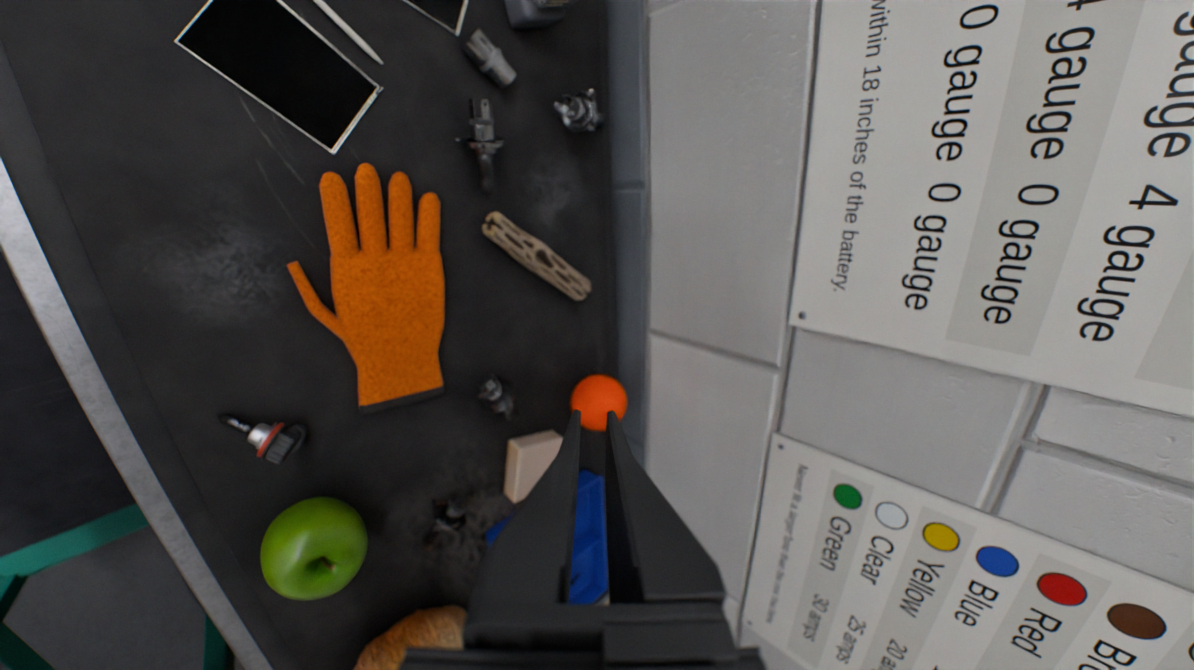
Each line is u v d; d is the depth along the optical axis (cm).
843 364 37.5
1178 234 20.0
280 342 29.2
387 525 38.8
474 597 8.4
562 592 9.7
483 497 46.9
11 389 53.9
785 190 37.4
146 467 27.9
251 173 25.7
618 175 52.7
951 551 33.4
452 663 7.6
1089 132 21.6
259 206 26.4
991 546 30.9
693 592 8.7
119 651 90.2
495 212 38.4
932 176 28.2
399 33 29.9
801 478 43.4
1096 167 21.8
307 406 31.5
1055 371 25.6
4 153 18.1
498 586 8.6
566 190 45.5
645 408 61.0
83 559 82.8
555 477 12.0
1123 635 25.5
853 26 29.1
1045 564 28.3
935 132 27.4
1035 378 26.5
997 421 29.2
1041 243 24.6
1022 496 29.0
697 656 7.5
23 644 23.9
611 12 46.2
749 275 42.7
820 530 43.1
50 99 18.6
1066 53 21.4
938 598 35.1
